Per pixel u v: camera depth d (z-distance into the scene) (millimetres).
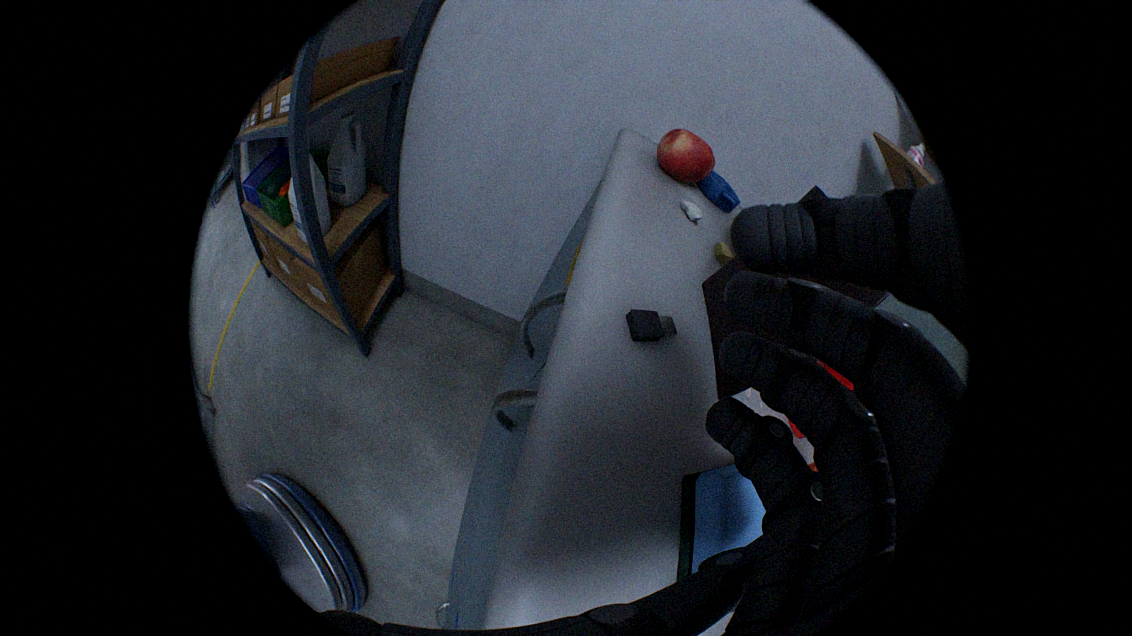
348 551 321
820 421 53
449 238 724
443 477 728
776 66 181
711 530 89
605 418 126
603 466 113
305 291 577
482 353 1017
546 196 577
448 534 617
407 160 505
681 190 324
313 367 624
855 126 163
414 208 640
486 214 640
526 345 347
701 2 122
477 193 589
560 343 147
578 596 72
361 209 486
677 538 105
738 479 103
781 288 67
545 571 76
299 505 258
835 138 229
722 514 92
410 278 911
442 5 135
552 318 341
